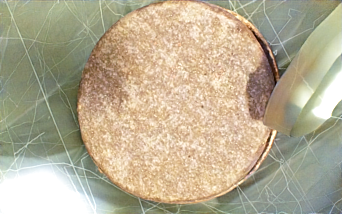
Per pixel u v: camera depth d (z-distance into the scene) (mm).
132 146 266
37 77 297
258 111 251
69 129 291
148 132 264
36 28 298
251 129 251
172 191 260
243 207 265
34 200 294
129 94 268
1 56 303
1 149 301
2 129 301
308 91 224
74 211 288
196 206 271
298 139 260
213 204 269
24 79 299
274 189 262
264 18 266
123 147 267
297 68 233
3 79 302
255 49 253
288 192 260
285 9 264
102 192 284
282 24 264
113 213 282
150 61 266
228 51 256
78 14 292
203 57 259
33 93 297
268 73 252
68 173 290
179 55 262
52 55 295
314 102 254
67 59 293
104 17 288
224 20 257
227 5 271
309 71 226
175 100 262
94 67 273
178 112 261
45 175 293
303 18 262
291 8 263
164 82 263
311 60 228
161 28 265
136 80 267
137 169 265
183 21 262
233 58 255
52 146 293
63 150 291
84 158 288
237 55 255
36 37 298
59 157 291
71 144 290
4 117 301
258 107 251
